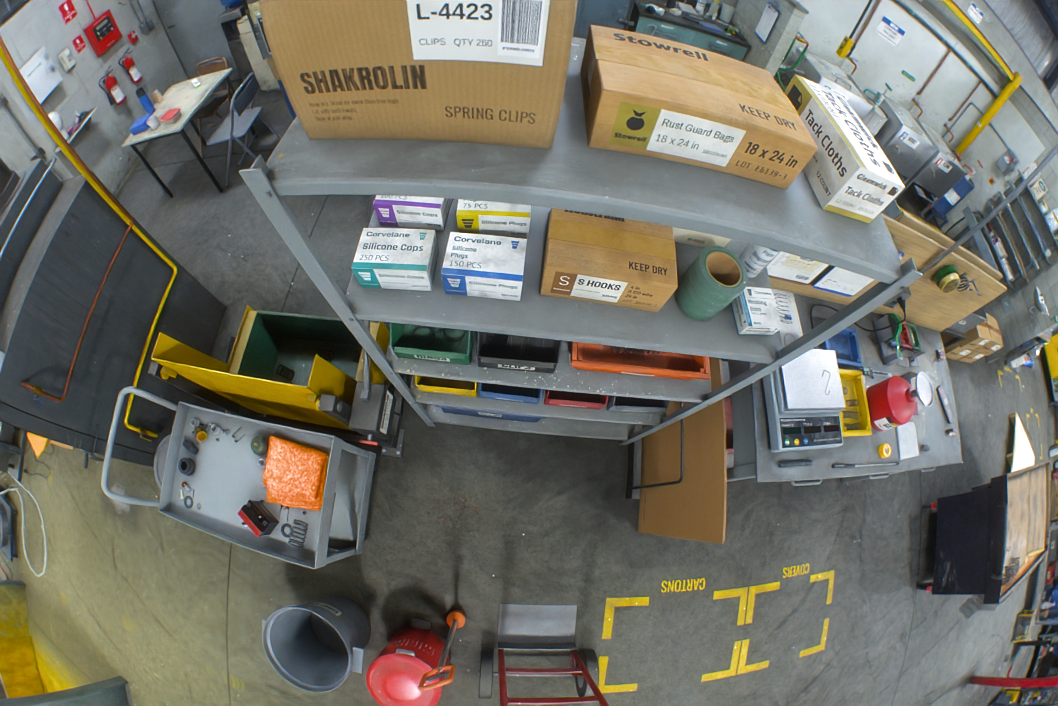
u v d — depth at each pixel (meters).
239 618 1.439
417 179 0.420
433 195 0.438
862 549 1.698
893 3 1.465
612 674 1.481
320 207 2.397
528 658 1.510
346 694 1.355
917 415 1.100
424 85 0.368
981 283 0.865
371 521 1.722
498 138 0.436
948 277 0.860
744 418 1.184
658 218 0.435
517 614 1.593
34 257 0.729
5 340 0.598
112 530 1.475
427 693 1.109
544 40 0.308
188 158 2.628
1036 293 1.432
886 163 0.386
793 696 1.348
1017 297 1.838
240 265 2.208
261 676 1.321
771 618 1.572
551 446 1.911
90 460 1.612
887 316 1.169
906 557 1.646
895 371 1.175
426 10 0.281
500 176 0.426
